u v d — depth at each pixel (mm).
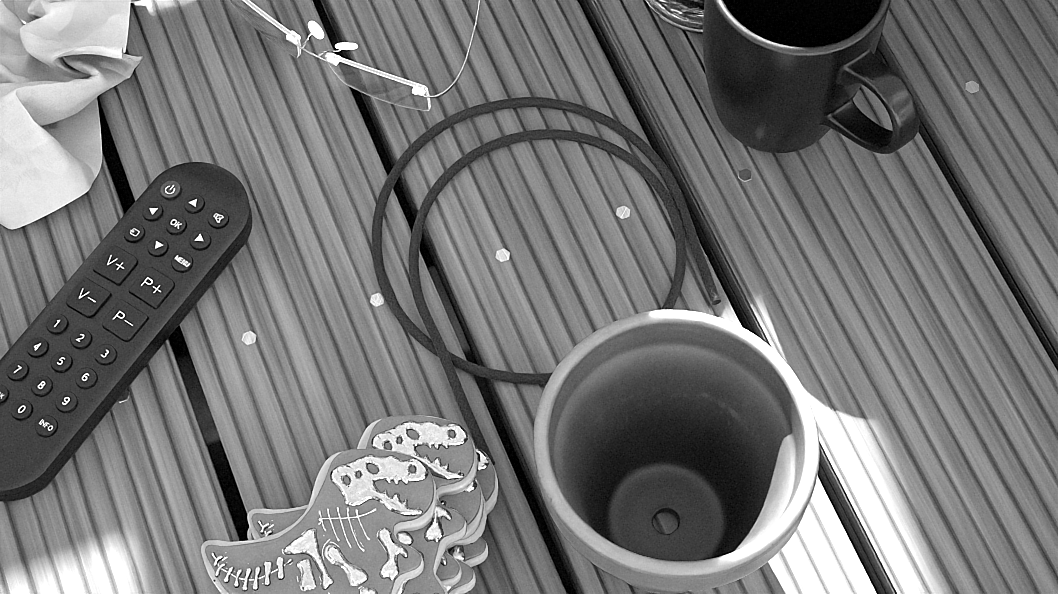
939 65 964
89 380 865
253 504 862
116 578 846
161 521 858
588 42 971
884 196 931
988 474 866
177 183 911
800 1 931
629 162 935
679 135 947
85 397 864
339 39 996
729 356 801
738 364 801
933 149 958
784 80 861
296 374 890
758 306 904
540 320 901
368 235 923
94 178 928
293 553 800
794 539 852
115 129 951
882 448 872
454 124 947
